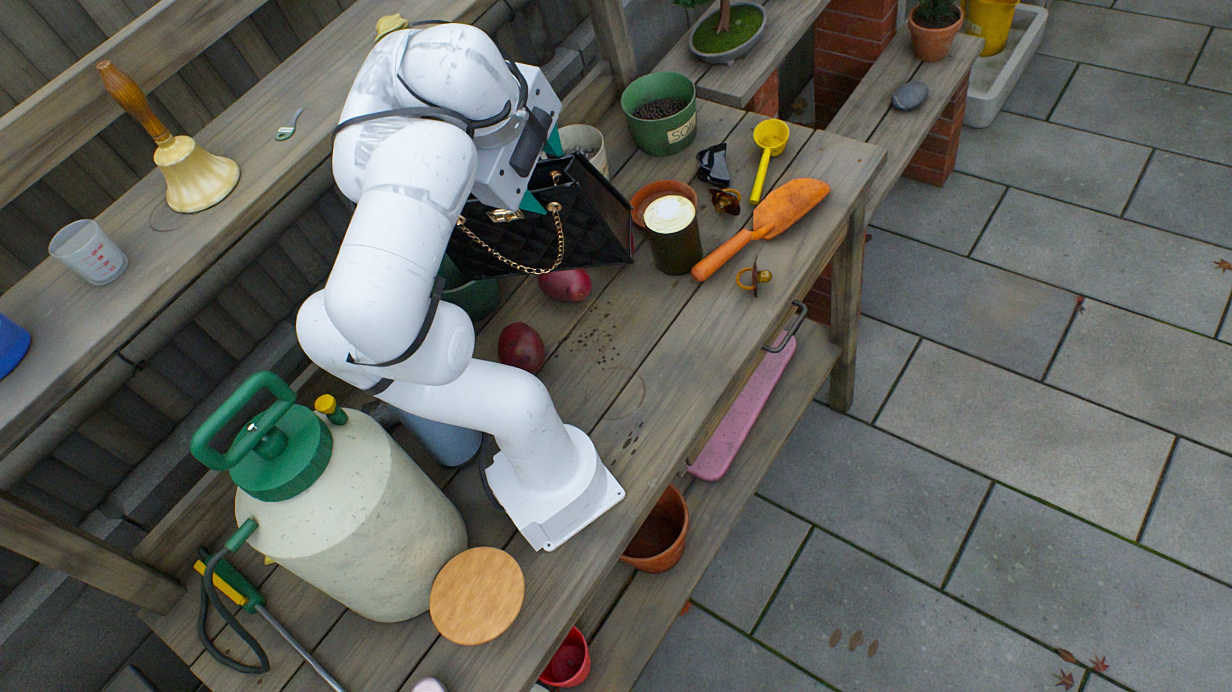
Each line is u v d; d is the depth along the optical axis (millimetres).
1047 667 1639
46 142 810
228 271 1263
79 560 991
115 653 1353
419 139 668
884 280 2249
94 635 1306
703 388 1172
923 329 2137
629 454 1134
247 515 874
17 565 1186
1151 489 1796
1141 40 2588
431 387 913
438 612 986
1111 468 1839
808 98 2731
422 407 920
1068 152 2384
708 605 1838
